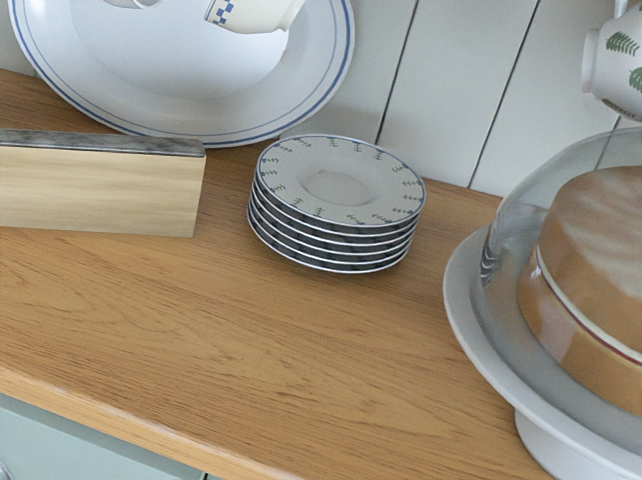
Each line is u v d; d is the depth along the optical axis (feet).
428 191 3.033
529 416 1.796
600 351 1.790
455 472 2.098
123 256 2.698
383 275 2.668
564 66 2.726
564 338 1.866
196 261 2.691
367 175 2.740
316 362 2.370
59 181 2.694
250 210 2.755
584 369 1.830
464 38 2.809
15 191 2.723
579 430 1.757
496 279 2.120
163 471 2.287
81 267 2.650
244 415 2.215
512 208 2.969
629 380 1.762
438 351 2.418
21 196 2.732
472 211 2.948
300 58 2.948
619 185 2.006
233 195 2.975
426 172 3.084
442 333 2.475
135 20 3.173
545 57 2.736
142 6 2.540
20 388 2.321
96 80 3.271
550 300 1.906
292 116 2.997
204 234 2.799
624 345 1.755
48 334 2.420
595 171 2.050
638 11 2.082
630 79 2.065
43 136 2.673
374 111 3.054
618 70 2.083
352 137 3.135
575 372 1.852
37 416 2.418
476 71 2.844
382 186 2.678
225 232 2.811
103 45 3.251
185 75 3.161
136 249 2.727
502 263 2.170
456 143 2.988
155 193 2.700
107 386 2.277
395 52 2.923
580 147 2.825
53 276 2.613
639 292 1.710
